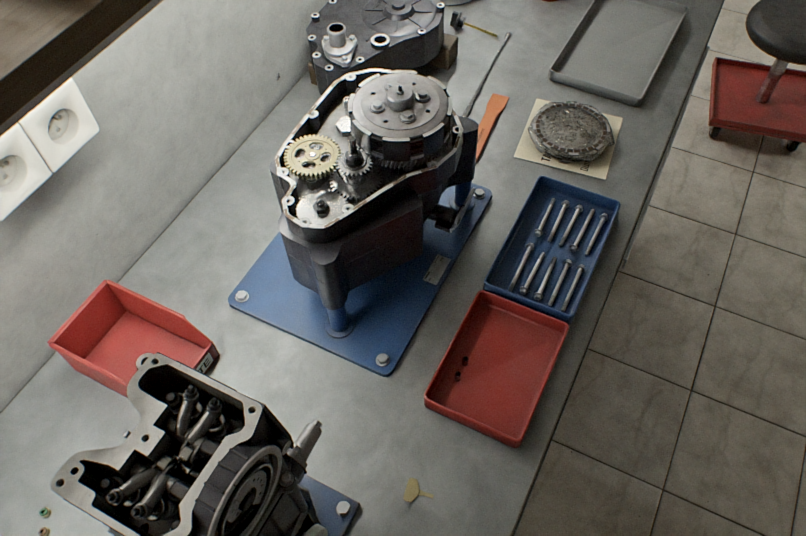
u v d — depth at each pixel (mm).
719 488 1655
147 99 878
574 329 898
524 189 1044
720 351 1873
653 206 2182
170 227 1016
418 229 841
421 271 948
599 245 974
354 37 1075
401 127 775
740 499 1638
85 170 826
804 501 1632
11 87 520
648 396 1800
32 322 838
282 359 881
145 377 520
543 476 1682
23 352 842
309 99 1177
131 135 875
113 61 803
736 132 2369
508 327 898
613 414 1772
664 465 1691
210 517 452
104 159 848
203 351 886
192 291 947
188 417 502
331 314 854
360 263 826
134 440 485
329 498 768
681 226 2131
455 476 787
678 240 2100
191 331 858
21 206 759
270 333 905
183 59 912
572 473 1684
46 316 856
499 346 882
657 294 1986
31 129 677
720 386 1812
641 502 1640
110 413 843
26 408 849
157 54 865
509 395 842
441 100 802
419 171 802
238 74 1036
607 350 1882
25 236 780
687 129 2383
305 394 852
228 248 990
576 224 998
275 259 966
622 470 1686
